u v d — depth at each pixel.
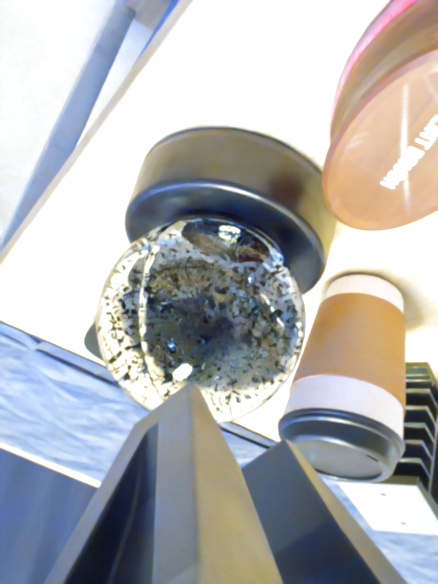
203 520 0.071
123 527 0.092
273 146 0.413
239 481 0.085
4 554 1.591
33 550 1.624
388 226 0.377
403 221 0.372
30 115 1.694
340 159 0.349
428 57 0.298
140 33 1.451
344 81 0.360
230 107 0.406
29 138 1.755
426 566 0.851
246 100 0.400
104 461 0.824
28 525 1.629
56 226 0.526
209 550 0.067
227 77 0.391
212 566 0.065
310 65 0.374
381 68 0.327
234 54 0.379
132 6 1.148
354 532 0.096
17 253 0.563
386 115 0.323
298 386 0.457
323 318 0.478
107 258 0.542
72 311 0.612
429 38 0.308
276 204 0.400
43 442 0.823
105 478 0.099
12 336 0.660
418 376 0.562
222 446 0.090
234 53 0.378
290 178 0.409
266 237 0.416
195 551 0.066
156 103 0.416
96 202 0.495
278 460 0.108
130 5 1.147
